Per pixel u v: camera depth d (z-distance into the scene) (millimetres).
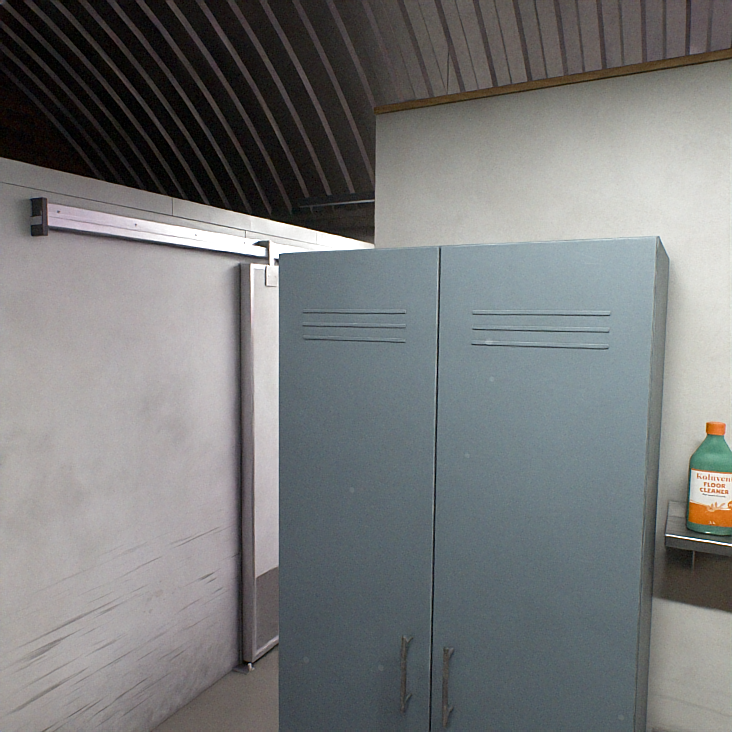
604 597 1150
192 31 3937
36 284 2129
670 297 1515
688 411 1513
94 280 2333
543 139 1629
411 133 1799
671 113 1487
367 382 1352
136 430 2545
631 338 1099
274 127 4419
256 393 3118
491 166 1697
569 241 1137
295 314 1428
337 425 1395
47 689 2241
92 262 2322
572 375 1150
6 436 2061
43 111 5001
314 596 1456
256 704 2890
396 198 1835
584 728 1183
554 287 1155
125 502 2513
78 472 2312
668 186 1501
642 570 1137
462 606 1283
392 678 1373
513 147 1666
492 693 1266
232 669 3169
